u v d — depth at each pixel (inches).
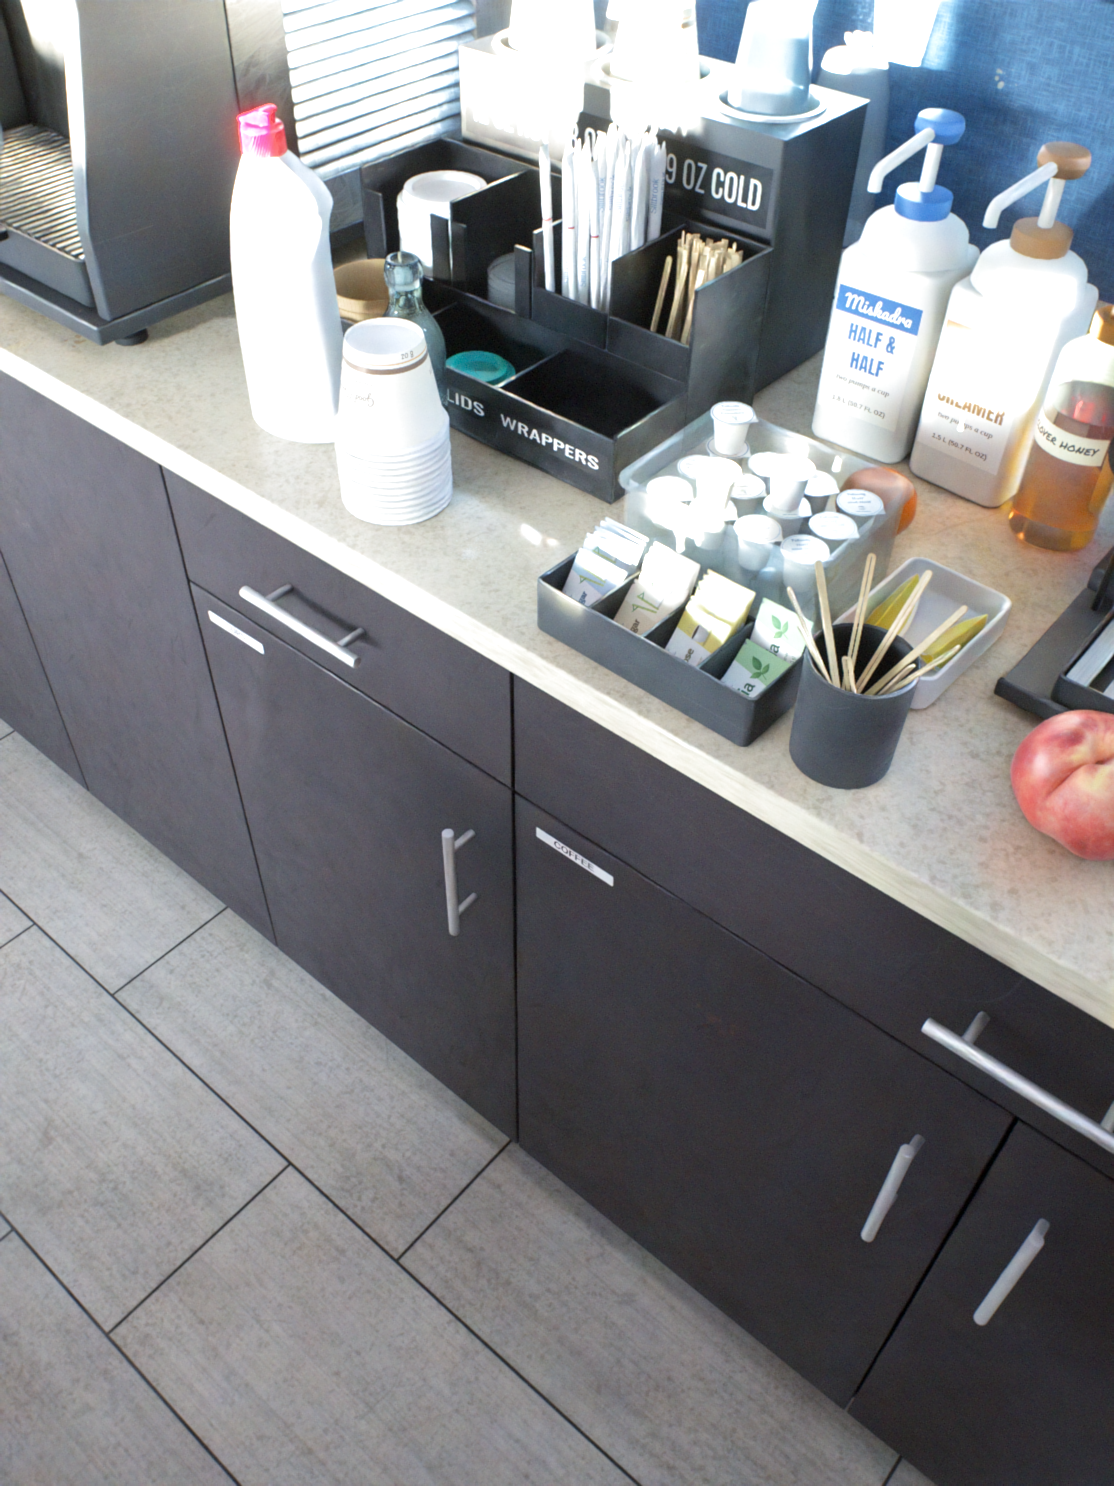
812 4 47.48
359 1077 67.18
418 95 51.55
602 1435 54.73
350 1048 68.44
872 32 46.57
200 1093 66.35
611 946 43.33
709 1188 48.64
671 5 42.22
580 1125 53.67
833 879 33.34
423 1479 53.38
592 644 34.60
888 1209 39.44
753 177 40.39
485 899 47.85
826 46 48.02
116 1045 68.34
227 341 48.22
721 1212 49.10
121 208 43.64
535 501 40.69
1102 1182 32.72
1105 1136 29.64
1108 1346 36.59
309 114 47.84
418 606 37.81
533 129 45.22
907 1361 45.56
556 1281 59.55
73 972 71.69
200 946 73.13
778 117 40.07
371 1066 67.67
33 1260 59.84
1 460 56.40
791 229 41.84
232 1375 56.28
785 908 35.46
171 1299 58.65
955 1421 45.64
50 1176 62.89
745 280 40.16
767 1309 51.25
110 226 43.65
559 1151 56.91
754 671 33.23
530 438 41.16
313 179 37.26
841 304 40.07
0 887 76.00
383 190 46.46
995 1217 36.85
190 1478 53.24
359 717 46.57
